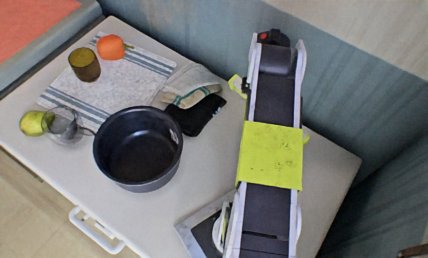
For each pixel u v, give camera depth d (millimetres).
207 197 804
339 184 840
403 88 719
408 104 743
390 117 802
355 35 692
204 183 822
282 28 795
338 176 851
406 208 629
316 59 804
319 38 753
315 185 836
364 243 725
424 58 640
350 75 779
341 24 693
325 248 1001
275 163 346
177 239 751
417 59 650
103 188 802
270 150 353
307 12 720
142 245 740
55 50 1055
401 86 718
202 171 838
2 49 965
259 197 331
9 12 1041
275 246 309
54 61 990
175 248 741
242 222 319
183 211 784
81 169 823
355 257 727
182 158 853
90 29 1122
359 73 759
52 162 828
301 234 772
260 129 364
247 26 860
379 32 656
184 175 830
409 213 604
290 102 387
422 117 746
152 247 739
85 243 1530
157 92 951
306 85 894
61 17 1043
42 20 1032
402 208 646
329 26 713
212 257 706
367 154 957
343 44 726
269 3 763
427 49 624
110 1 1169
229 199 788
